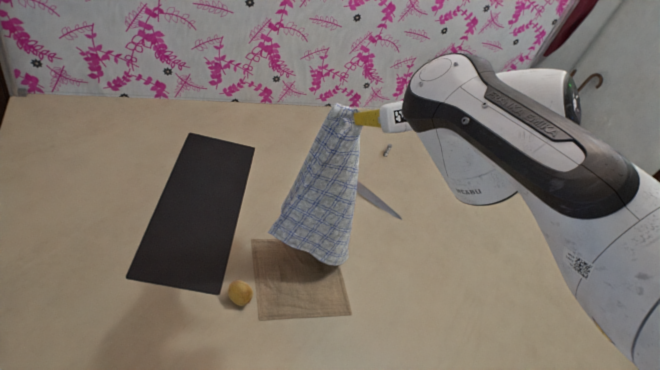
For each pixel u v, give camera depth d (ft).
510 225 4.411
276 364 2.740
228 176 3.790
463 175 1.481
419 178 4.545
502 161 1.074
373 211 3.993
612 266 0.876
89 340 2.526
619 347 0.909
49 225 2.979
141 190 3.421
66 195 3.191
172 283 2.929
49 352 2.418
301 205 2.777
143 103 4.173
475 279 3.741
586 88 8.454
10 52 3.525
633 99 7.641
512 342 3.371
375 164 4.505
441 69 1.351
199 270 3.058
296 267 3.308
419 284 3.530
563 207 0.936
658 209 0.866
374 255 3.617
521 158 1.029
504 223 4.407
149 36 3.791
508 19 4.856
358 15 4.259
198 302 2.891
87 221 3.087
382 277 3.476
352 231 3.742
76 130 3.681
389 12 4.337
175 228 3.252
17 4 3.276
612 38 7.913
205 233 3.296
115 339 2.572
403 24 4.495
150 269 2.957
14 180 3.154
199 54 4.066
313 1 4.008
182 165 3.730
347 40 4.441
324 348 2.908
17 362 2.335
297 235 2.945
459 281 3.673
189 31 3.868
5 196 3.039
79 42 3.642
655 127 7.330
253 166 3.975
